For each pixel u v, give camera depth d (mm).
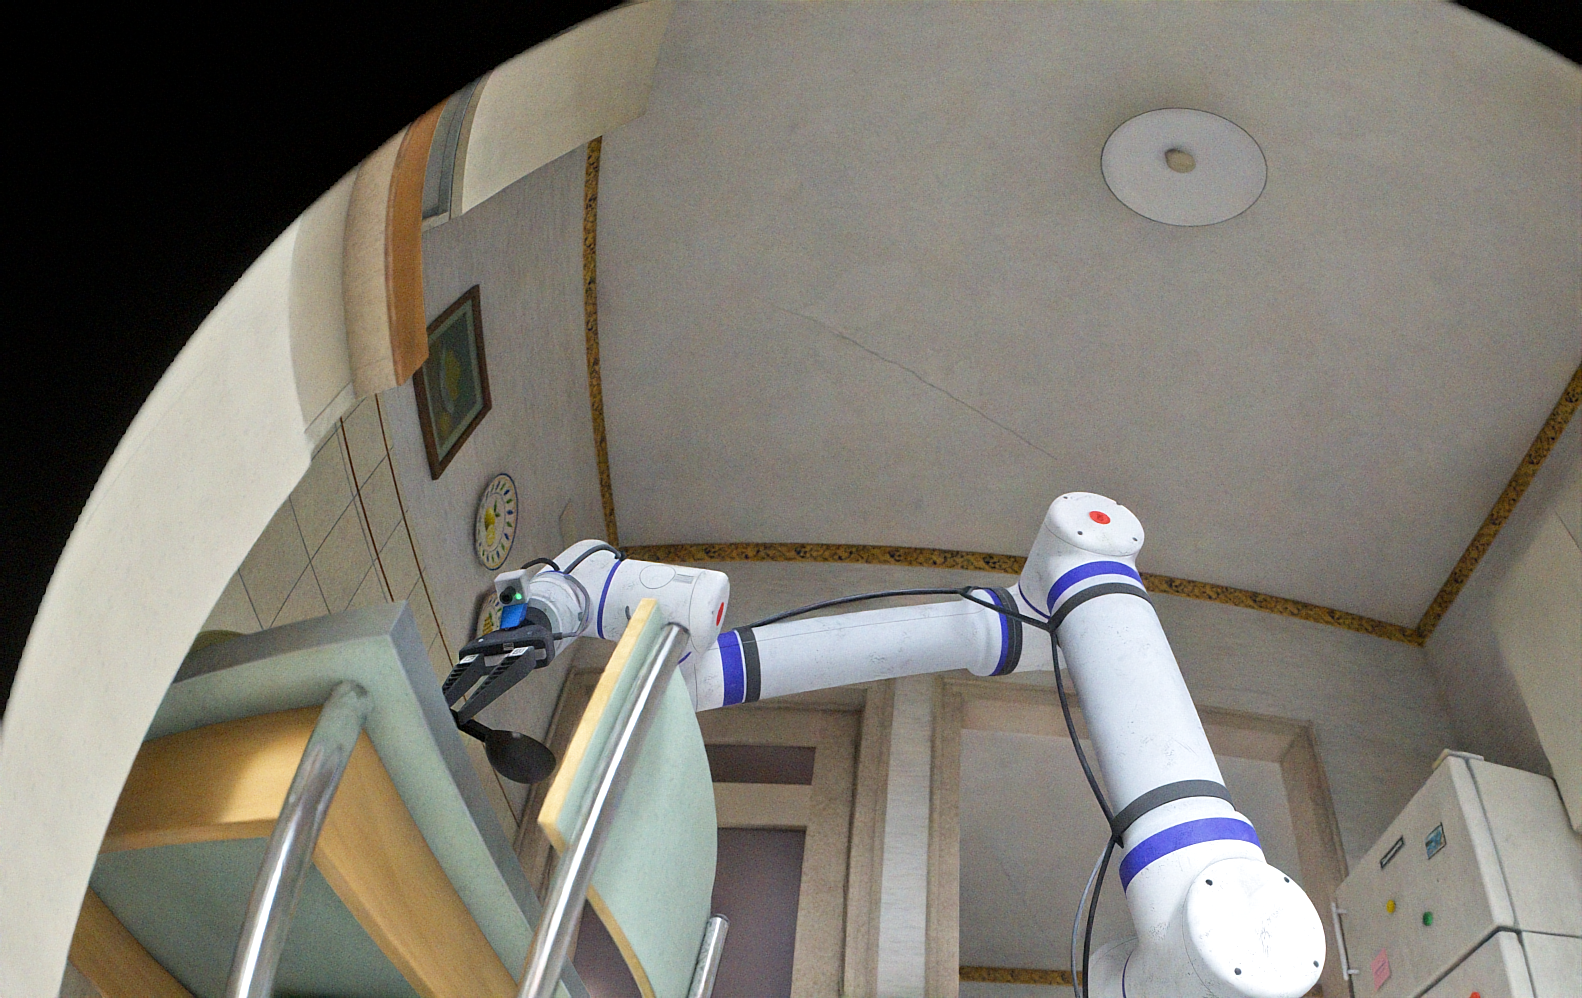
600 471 2102
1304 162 1351
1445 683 2790
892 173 1420
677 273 1597
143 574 160
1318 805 2481
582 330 1603
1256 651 2712
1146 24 954
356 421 827
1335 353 1941
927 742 2334
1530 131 1005
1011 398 2140
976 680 2420
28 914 126
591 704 425
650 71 635
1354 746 2626
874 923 2079
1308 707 2653
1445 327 1785
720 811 2231
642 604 458
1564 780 1796
